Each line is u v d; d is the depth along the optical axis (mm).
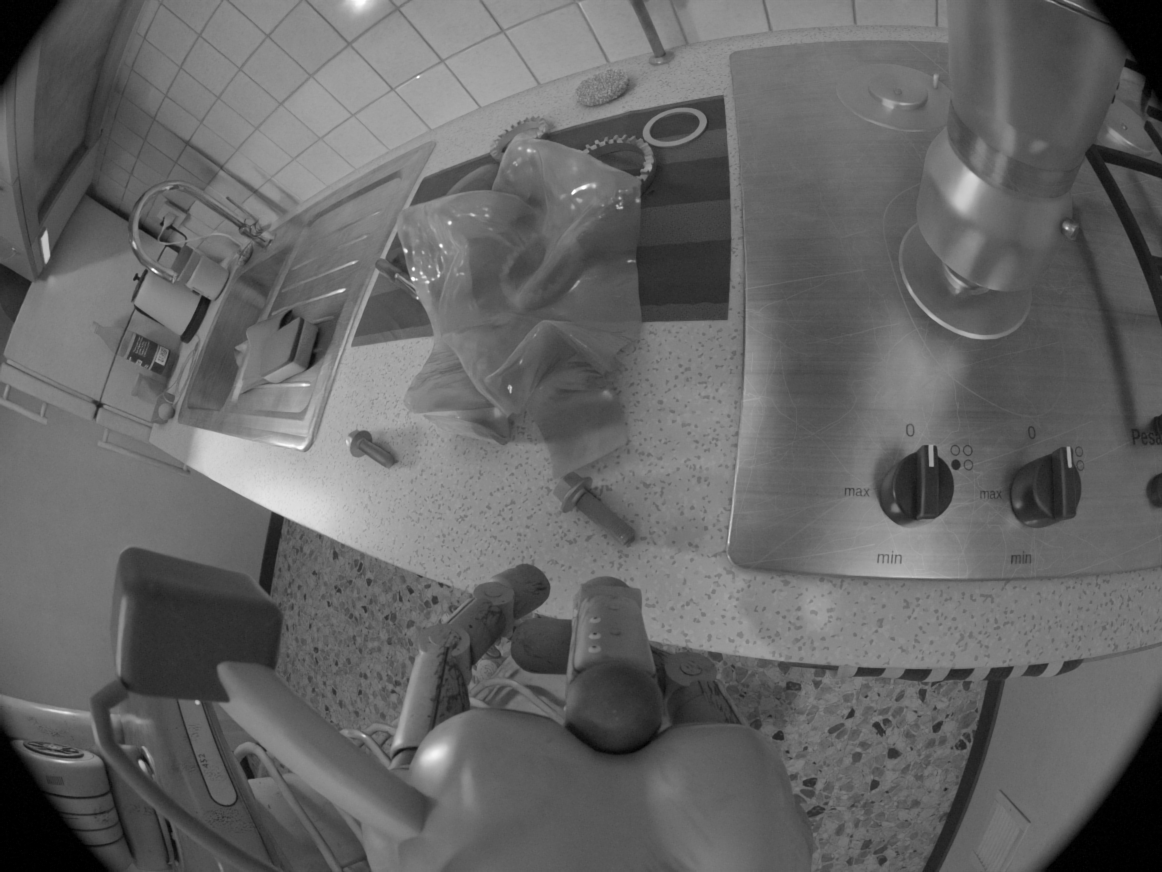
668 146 348
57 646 764
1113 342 137
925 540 176
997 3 52
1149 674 147
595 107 425
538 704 755
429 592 1372
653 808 50
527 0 379
